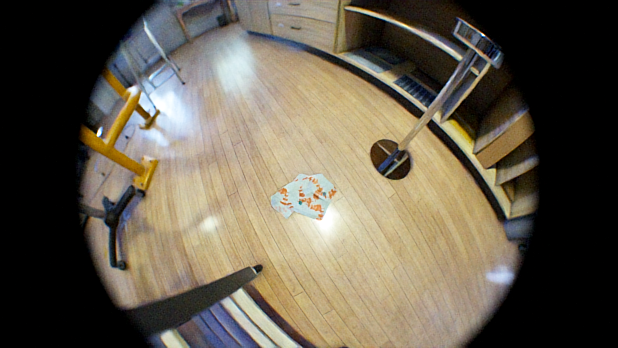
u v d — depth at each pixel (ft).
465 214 1.871
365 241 1.845
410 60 3.169
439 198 2.017
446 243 1.726
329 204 2.046
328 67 3.324
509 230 1.439
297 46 3.879
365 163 2.268
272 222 1.964
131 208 1.971
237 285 0.941
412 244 1.782
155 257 1.655
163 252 1.710
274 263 1.760
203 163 2.321
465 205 1.934
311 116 2.629
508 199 1.528
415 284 1.546
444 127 2.169
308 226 1.942
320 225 1.944
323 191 2.058
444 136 2.389
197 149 2.440
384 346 1.180
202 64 3.985
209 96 3.051
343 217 1.976
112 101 4.318
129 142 2.741
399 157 2.283
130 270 1.447
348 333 1.342
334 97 2.834
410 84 2.608
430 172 2.199
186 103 3.049
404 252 1.750
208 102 2.956
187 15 4.871
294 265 1.752
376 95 2.899
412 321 1.302
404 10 2.039
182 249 1.765
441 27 1.699
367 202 2.043
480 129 2.004
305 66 3.348
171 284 1.512
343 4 1.810
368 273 1.679
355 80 3.101
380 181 2.155
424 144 2.419
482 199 1.945
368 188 2.119
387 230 1.885
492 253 1.473
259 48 4.035
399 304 1.454
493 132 1.427
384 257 1.747
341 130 2.504
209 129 2.610
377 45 3.497
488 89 1.723
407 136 1.702
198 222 1.942
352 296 1.568
